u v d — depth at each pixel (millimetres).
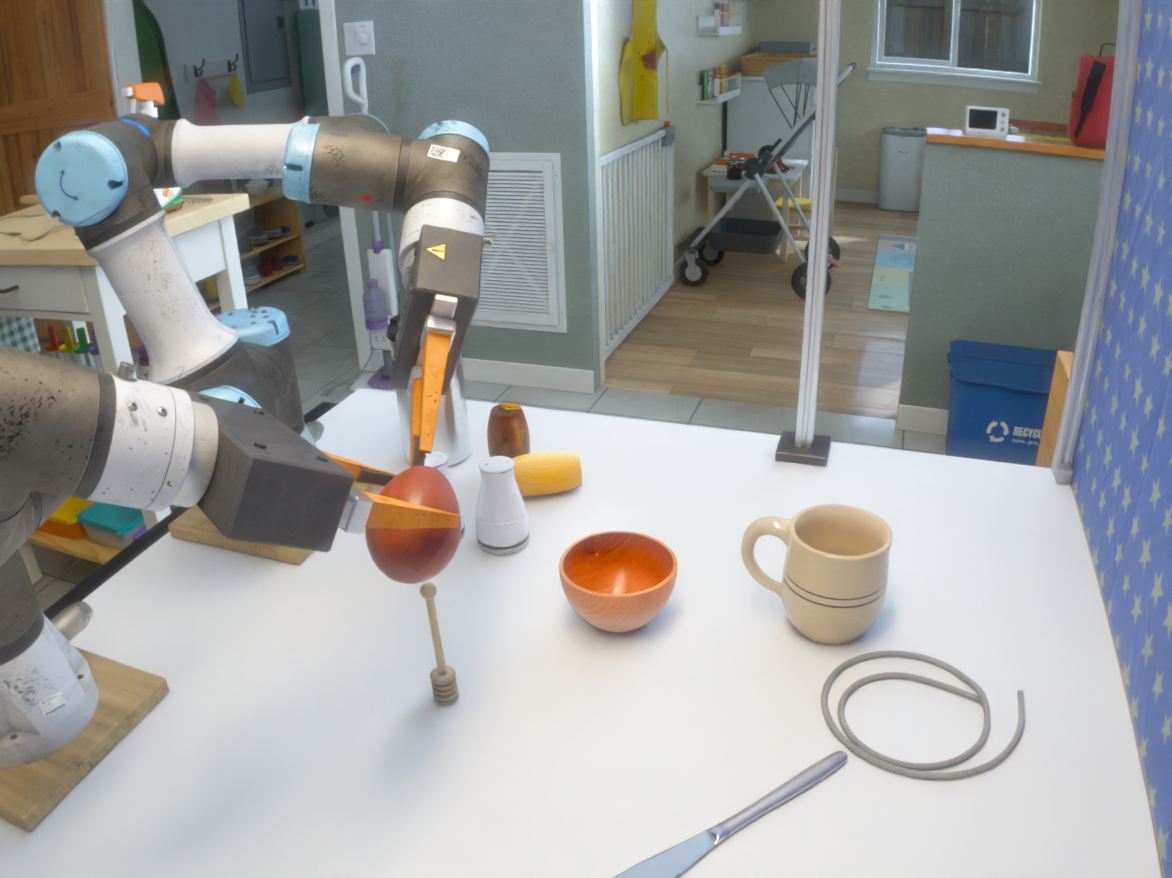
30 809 549
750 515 928
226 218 1835
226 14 4143
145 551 886
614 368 3272
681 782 608
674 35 3756
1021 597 779
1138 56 761
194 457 414
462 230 648
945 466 1010
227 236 1847
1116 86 783
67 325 2122
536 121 2712
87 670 657
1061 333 2469
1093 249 872
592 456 1056
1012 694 666
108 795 587
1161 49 684
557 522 926
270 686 702
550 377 3088
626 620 728
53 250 1500
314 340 3660
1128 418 758
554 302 2955
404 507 487
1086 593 778
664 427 1122
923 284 2550
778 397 3003
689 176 4322
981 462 1016
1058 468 962
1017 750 612
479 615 787
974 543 864
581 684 703
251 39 4348
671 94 3823
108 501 399
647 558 795
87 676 650
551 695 693
